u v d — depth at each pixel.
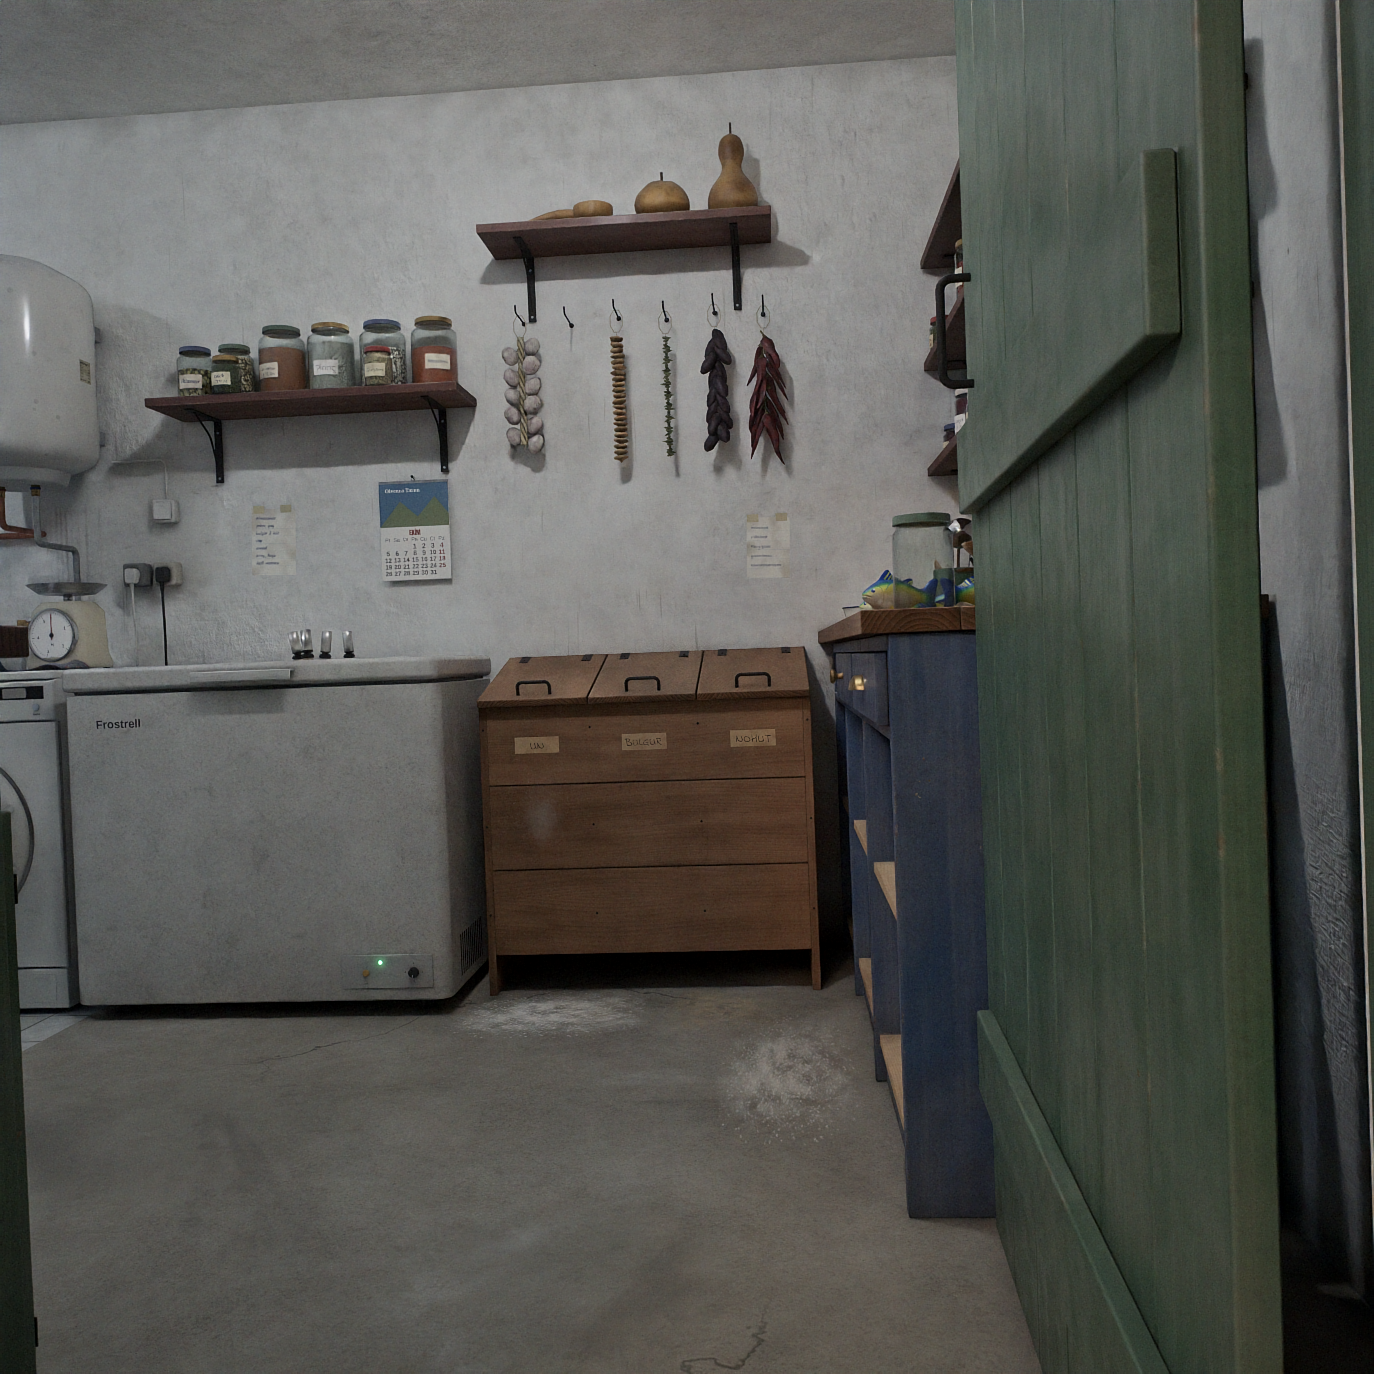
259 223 3.418
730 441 3.331
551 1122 2.126
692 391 3.337
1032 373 1.046
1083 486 0.963
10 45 3.035
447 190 3.378
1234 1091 0.667
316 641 3.427
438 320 3.255
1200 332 0.665
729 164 3.176
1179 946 0.747
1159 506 0.755
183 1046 2.643
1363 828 0.602
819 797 3.331
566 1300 1.531
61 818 2.928
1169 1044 0.777
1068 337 0.898
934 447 3.293
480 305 3.377
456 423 3.388
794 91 3.303
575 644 3.373
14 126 3.464
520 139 3.361
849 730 2.823
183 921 2.832
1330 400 1.469
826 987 2.914
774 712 2.891
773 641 3.333
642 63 3.250
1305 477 1.544
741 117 3.315
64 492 3.472
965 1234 1.664
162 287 3.441
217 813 2.821
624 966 3.187
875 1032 2.264
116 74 3.201
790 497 3.322
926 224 3.283
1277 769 1.661
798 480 3.320
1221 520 0.662
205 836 2.824
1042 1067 1.247
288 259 3.415
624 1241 1.681
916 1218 1.716
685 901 2.915
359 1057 2.522
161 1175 1.963
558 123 3.352
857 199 3.295
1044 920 1.205
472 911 3.010
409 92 3.363
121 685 2.829
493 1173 1.922
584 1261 1.629
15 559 3.487
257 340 3.425
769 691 2.868
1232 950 0.666
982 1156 1.707
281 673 2.765
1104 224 0.780
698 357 3.334
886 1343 1.409
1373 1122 0.598
